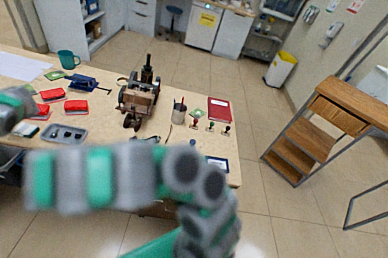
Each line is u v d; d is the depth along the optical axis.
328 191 2.036
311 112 2.743
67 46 2.425
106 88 1.087
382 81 3.077
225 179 0.388
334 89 1.484
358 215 1.912
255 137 2.351
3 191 1.258
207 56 3.706
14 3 1.951
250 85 3.313
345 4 2.429
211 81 3.046
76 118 0.882
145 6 3.266
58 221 1.221
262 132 2.460
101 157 0.269
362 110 1.332
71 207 0.257
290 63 3.139
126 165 0.276
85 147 0.270
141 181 0.281
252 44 4.183
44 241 1.135
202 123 1.092
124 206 0.270
